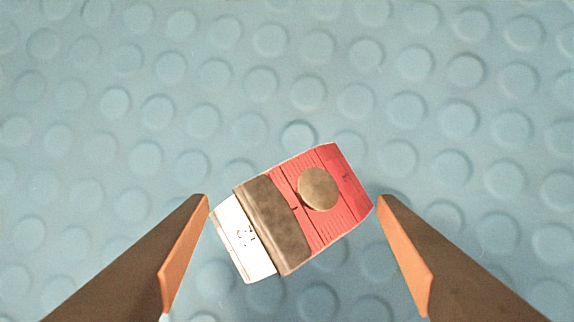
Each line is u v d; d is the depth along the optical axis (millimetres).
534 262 173
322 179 102
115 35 210
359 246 181
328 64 197
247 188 95
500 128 184
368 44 197
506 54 190
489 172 181
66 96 206
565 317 169
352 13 200
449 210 180
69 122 204
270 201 96
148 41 207
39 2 217
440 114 188
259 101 197
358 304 177
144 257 80
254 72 199
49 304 189
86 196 196
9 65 212
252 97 197
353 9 200
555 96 184
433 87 190
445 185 182
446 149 185
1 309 191
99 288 69
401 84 192
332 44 198
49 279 191
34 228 196
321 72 196
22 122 206
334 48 198
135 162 197
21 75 211
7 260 194
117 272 74
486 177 181
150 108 201
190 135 197
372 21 198
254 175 191
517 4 193
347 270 180
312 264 181
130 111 202
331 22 200
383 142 188
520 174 180
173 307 184
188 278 185
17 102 208
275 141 193
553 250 174
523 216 177
